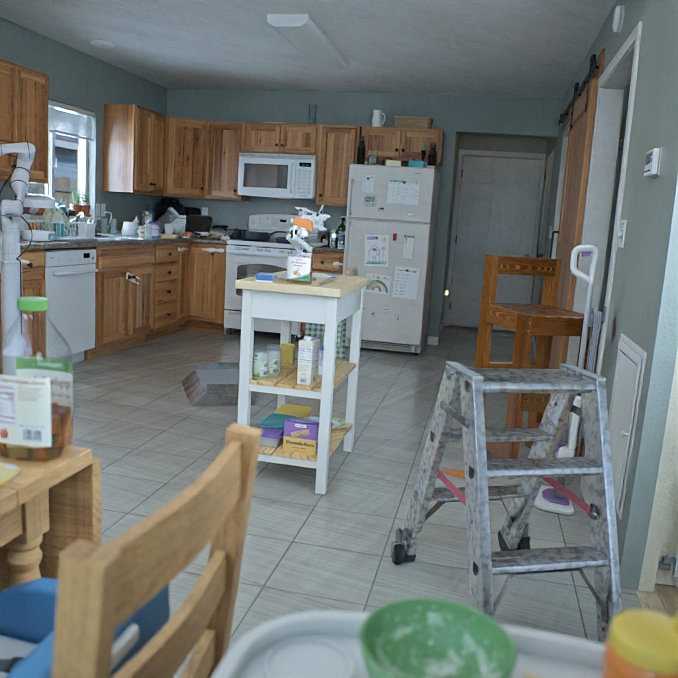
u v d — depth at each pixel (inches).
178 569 26.15
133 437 137.80
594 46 167.72
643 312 92.15
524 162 306.08
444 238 262.96
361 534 101.60
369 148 251.36
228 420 153.74
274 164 256.17
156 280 234.02
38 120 181.83
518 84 226.98
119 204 250.75
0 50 181.08
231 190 265.17
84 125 224.81
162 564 24.92
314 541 98.36
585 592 88.37
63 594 20.64
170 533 25.25
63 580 20.55
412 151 248.23
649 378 85.41
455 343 276.80
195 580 85.50
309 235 270.61
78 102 218.89
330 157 254.96
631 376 93.32
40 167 184.98
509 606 84.07
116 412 153.84
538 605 84.64
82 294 191.69
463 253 318.26
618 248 114.38
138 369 196.49
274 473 123.71
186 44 201.52
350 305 122.09
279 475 122.91
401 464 132.72
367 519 106.95
